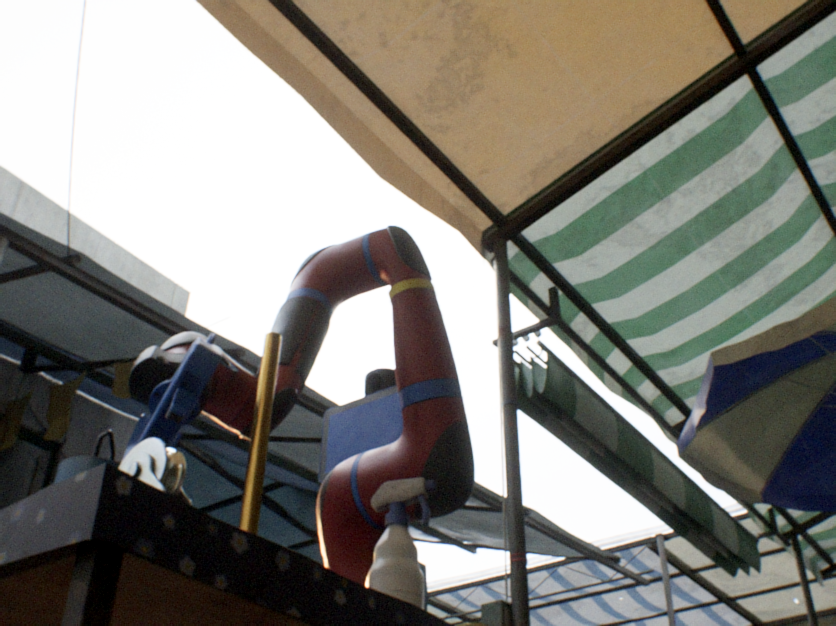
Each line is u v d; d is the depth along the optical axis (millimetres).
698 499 4169
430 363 1465
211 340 1098
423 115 2710
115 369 4091
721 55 2789
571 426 3424
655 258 3274
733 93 2893
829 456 3686
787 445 3678
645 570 6968
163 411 1066
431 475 1401
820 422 3609
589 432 3535
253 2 2362
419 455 1415
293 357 1385
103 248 5631
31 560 826
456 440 1425
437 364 1467
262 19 2394
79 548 762
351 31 2462
